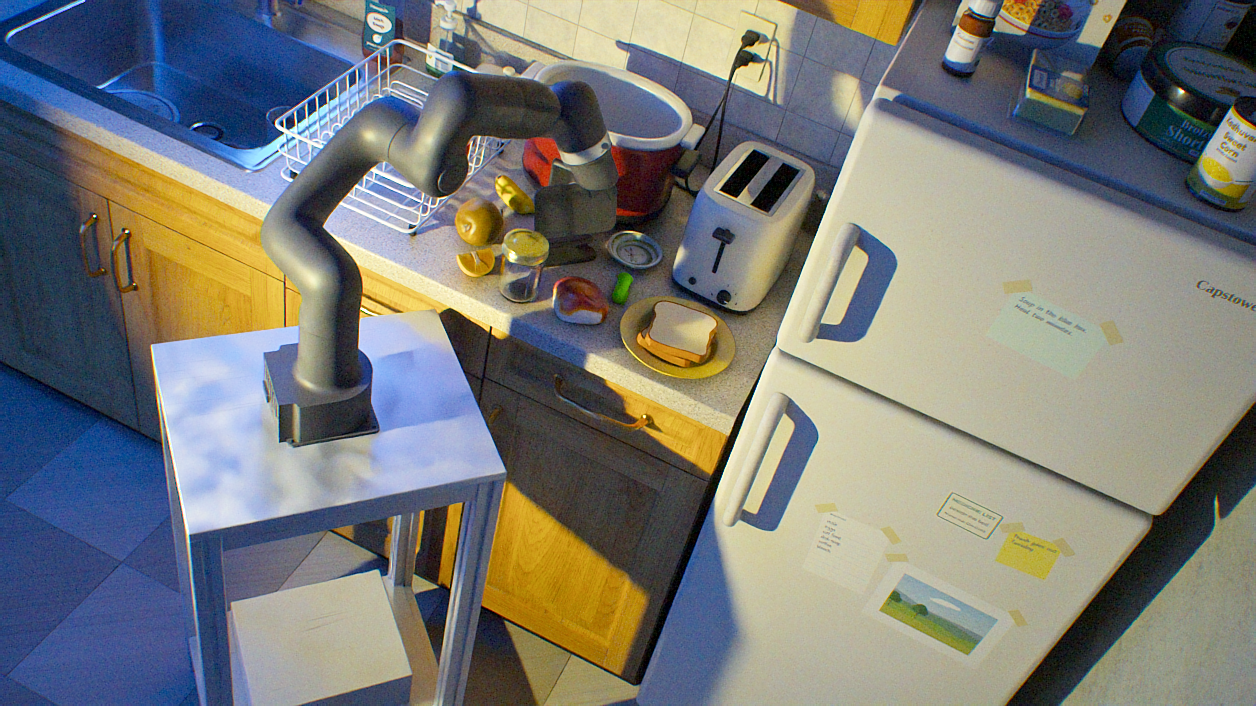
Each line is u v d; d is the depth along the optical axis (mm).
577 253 1890
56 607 2223
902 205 1374
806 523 1753
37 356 2434
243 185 1845
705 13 2013
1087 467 1488
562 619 2233
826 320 1516
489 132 1451
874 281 1452
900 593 1760
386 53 2170
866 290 1464
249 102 2325
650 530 1964
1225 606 1394
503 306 1765
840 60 1965
